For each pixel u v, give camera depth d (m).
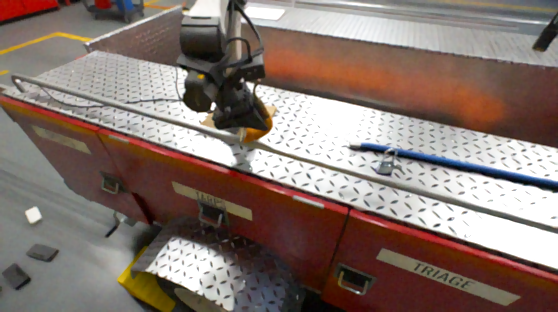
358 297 0.902
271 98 1.012
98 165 1.049
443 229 0.602
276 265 0.997
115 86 1.074
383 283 0.781
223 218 0.900
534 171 0.738
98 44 1.354
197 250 0.944
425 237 0.600
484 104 1.452
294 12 1.855
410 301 0.787
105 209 1.830
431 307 0.763
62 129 0.966
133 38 1.534
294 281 1.037
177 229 1.045
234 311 0.835
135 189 1.052
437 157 0.750
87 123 0.909
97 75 1.143
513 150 0.802
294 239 0.816
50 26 4.602
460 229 0.602
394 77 1.546
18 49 3.854
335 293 0.952
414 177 0.719
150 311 1.369
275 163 0.756
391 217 0.628
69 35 4.290
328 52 1.603
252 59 0.527
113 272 1.514
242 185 0.739
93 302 1.399
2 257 1.576
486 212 0.552
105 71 1.172
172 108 0.959
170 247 0.980
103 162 1.012
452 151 0.797
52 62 3.548
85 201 1.879
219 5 0.517
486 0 6.110
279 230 0.816
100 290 1.443
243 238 0.996
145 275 1.372
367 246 0.695
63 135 0.996
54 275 1.501
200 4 0.511
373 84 1.620
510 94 1.375
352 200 0.661
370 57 1.527
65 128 0.951
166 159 0.811
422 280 0.696
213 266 0.906
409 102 1.604
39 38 4.182
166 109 0.954
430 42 1.453
